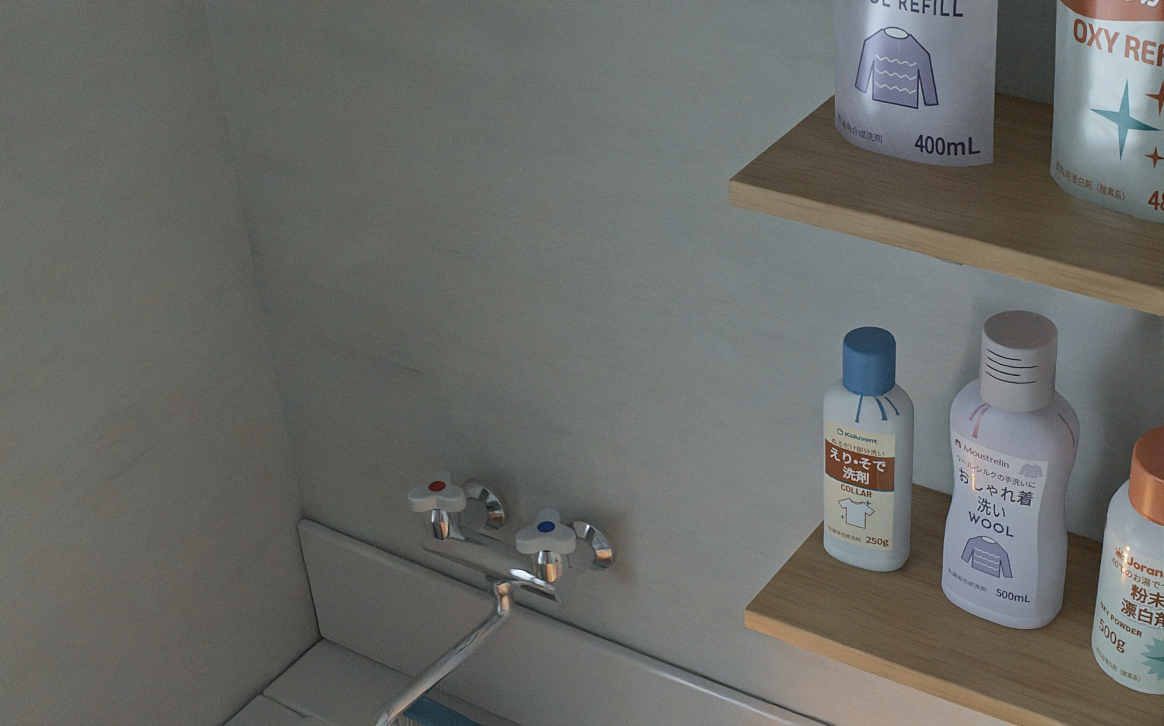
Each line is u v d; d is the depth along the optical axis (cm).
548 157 144.7
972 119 107.7
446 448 170.9
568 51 138.0
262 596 188.4
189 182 164.1
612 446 157.3
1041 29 113.7
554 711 178.9
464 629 180.8
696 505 154.8
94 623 168.2
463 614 179.6
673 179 138.3
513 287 154.6
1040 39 114.1
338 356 173.5
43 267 152.0
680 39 131.2
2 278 148.5
